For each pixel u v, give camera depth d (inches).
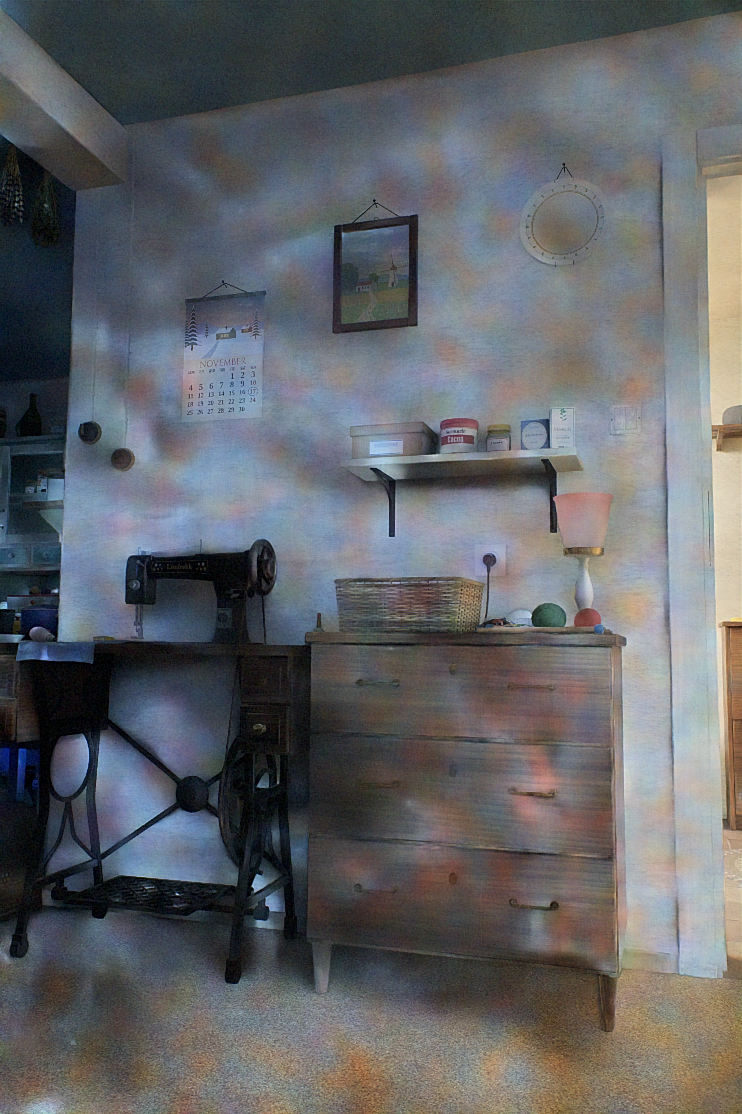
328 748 81.85
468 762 78.05
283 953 91.67
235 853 87.99
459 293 100.57
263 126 109.84
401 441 93.32
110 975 85.35
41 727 94.32
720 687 171.32
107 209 115.33
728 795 161.96
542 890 75.27
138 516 109.82
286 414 105.35
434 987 82.99
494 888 76.42
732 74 94.19
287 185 108.14
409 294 101.57
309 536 103.05
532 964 76.01
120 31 96.85
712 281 159.85
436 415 100.00
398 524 100.09
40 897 107.15
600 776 74.78
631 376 94.22
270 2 92.20
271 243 108.03
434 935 77.51
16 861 103.52
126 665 108.35
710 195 99.83
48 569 203.56
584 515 87.33
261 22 95.11
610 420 94.07
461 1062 68.20
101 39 98.17
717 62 94.75
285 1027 74.04
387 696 80.70
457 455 90.22
